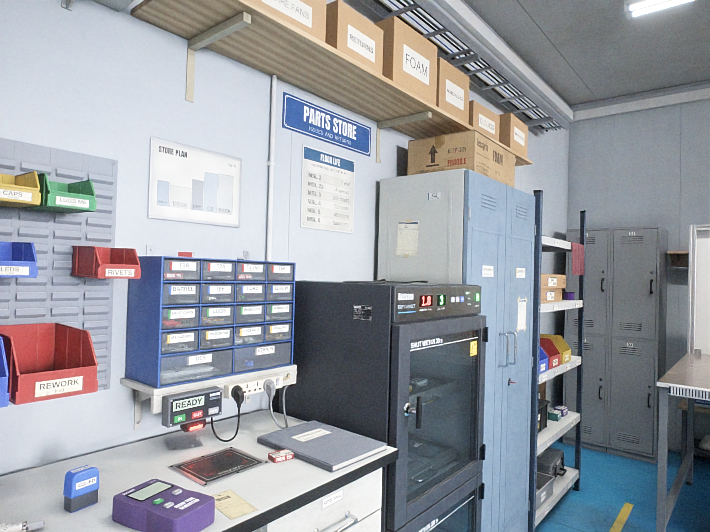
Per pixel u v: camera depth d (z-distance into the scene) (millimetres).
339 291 1485
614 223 4222
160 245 1383
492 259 2055
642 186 4092
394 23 1838
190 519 842
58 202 1023
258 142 1655
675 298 3919
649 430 3621
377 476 1256
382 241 2130
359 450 1245
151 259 1230
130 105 1311
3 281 1081
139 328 1260
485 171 2126
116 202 1285
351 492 1174
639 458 3666
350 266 2044
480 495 1760
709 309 3231
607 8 2856
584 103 4404
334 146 1957
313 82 1739
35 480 1050
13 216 1101
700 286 3267
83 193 1119
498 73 2682
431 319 1541
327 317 1514
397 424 1340
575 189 4436
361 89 1793
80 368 984
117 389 1292
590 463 3587
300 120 1802
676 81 3865
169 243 1405
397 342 1346
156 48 1366
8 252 1085
